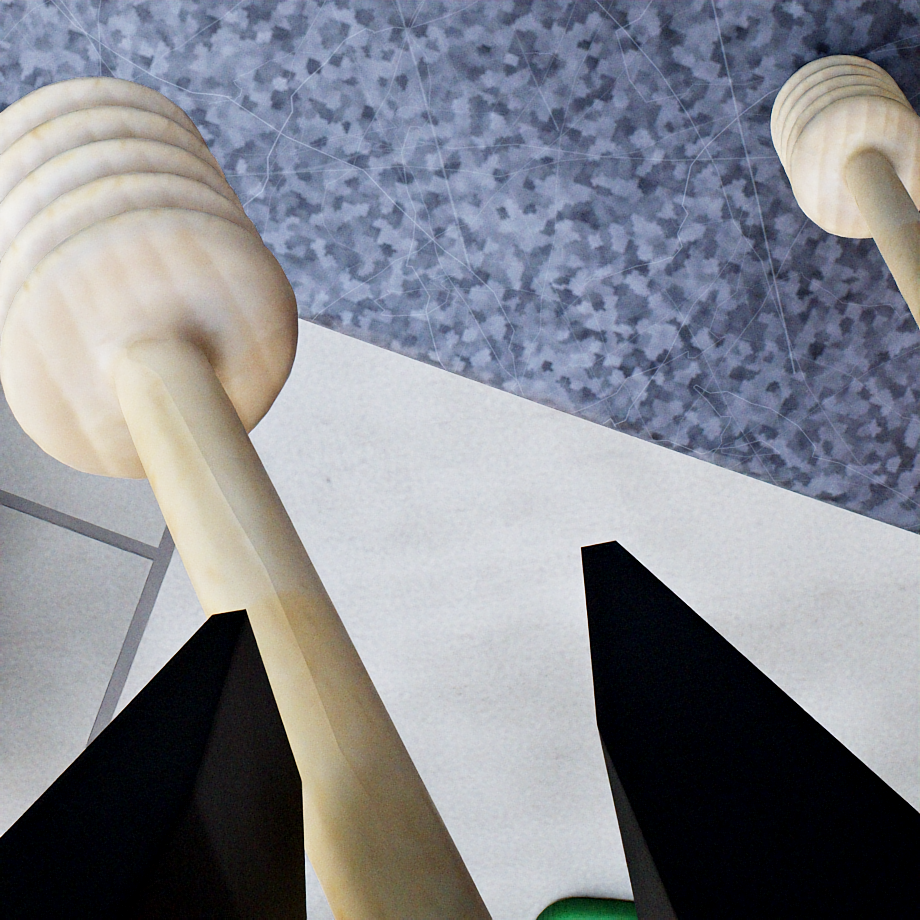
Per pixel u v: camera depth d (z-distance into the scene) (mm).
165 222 124
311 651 96
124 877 61
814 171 253
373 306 297
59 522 1341
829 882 51
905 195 232
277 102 290
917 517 291
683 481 1255
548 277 291
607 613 72
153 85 293
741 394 291
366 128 289
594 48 280
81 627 1360
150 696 75
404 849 83
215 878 67
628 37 279
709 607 1277
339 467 1293
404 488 1289
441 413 1270
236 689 76
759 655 1281
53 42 293
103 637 1360
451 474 1281
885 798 54
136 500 1324
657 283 288
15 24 294
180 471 112
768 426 291
